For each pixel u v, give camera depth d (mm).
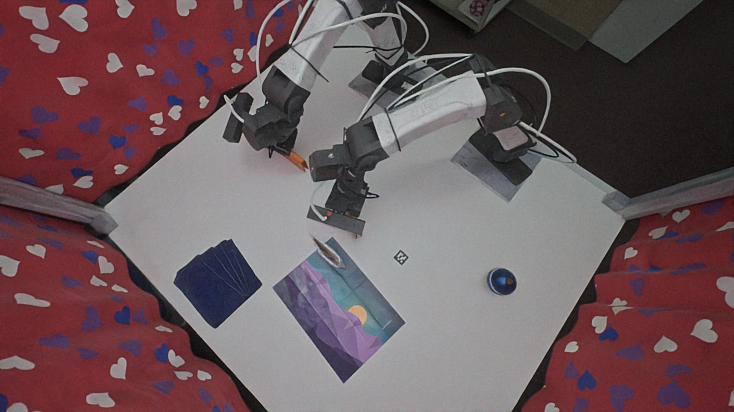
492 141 834
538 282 739
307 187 814
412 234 775
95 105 639
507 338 699
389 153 515
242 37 798
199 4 657
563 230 779
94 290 597
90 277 624
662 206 686
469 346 694
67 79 569
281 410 654
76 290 560
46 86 549
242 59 840
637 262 677
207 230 777
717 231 564
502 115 466
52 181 677
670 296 557
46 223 670
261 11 816
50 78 548
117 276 699
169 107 780
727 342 423
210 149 849
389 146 487
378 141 484
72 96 594
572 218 789
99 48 573
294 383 670
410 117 470
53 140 607
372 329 704
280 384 669
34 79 529
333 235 773
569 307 721
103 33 563
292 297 726
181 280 711
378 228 779
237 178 822
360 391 665
